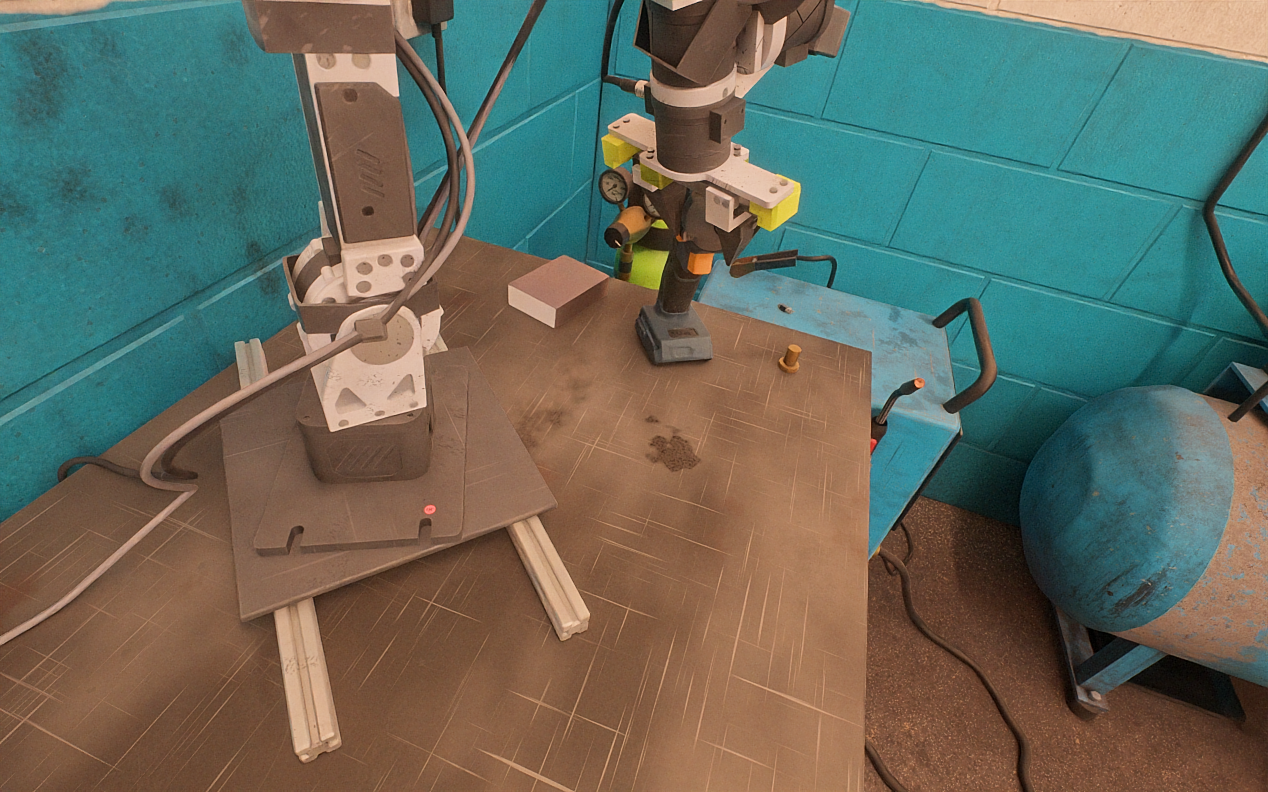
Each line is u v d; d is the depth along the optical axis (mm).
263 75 521
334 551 385
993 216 1204
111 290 455
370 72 273
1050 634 1398
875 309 1137
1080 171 1111
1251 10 917
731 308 1079
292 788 309
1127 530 1003
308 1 246
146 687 337
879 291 1374
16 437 423
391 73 277
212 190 508
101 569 370
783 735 357
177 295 507
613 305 693
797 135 1235
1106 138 1069
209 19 462
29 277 401
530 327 641
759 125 1248
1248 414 1021
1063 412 1400
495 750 333
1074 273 1216
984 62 1062
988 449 1529
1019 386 1397
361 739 330
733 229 442
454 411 482
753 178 409
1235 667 1020
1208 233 1102
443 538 394
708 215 438
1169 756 1215
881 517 1054
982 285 1293
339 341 319
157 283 487
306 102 294
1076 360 1319
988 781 1139
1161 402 1058
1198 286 1158
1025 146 1116
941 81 1099
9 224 382
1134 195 1106
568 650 381
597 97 1306
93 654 346
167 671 344
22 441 427
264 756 318
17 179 379
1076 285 1228
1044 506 1175
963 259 1271
